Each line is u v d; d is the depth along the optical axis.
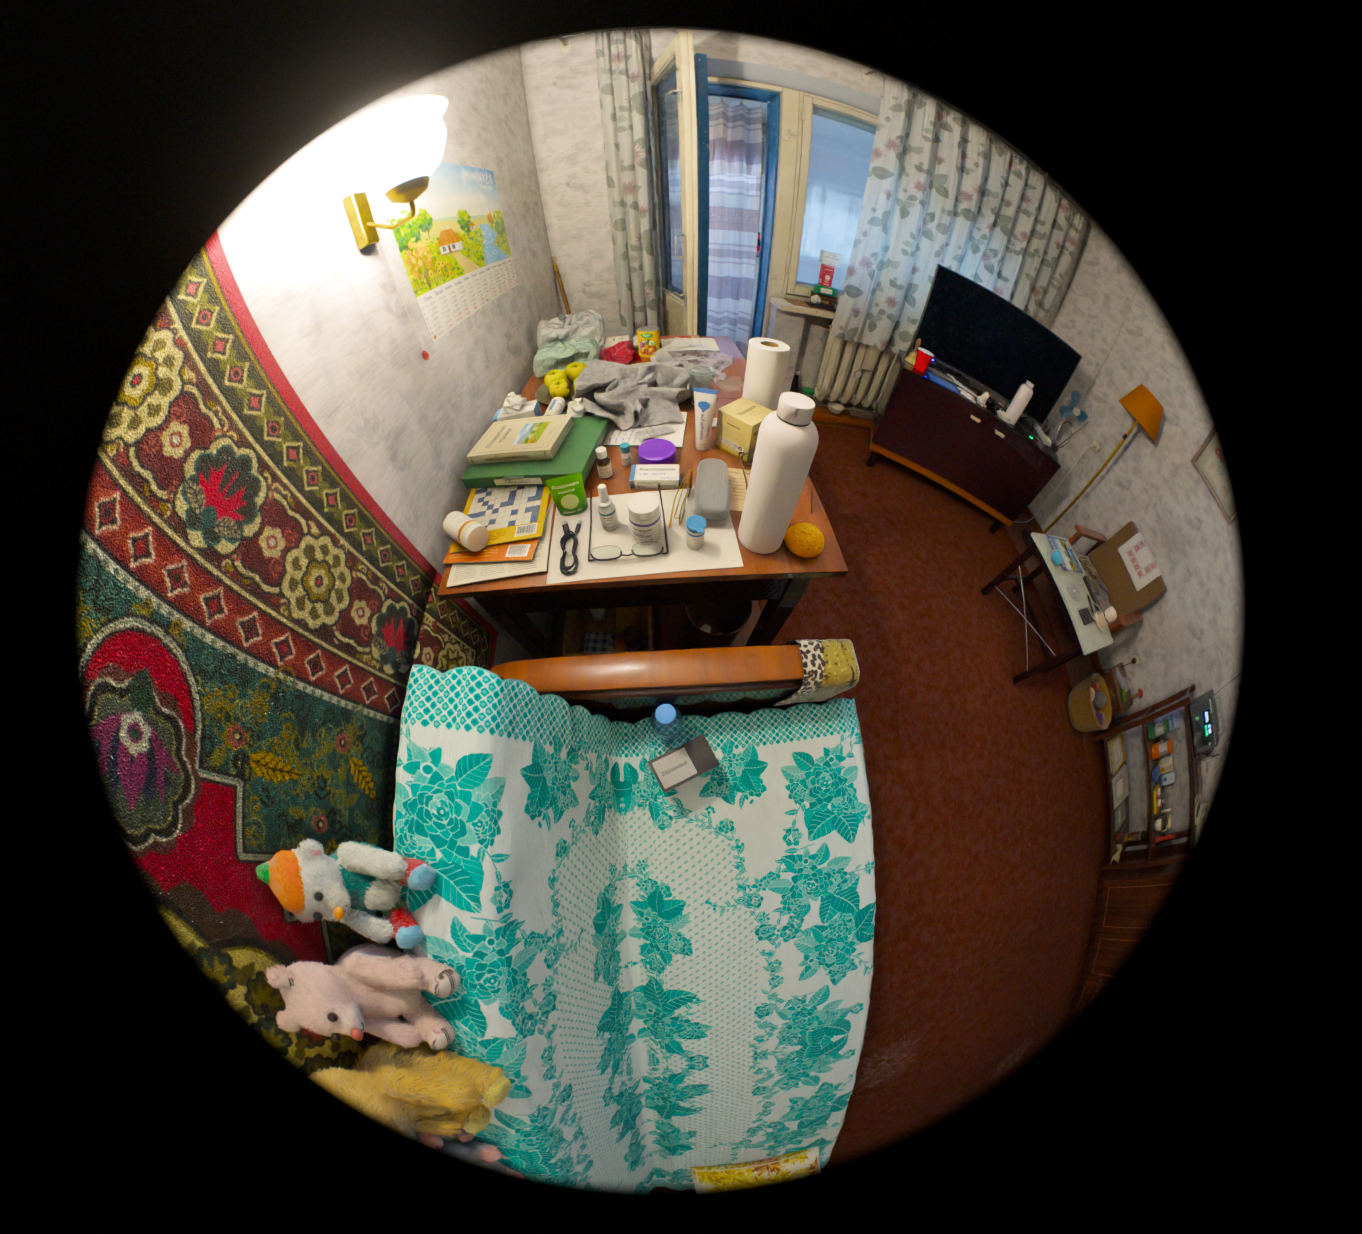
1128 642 0.770
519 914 0.329
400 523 0.496
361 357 0.316
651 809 0.688
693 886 0.596
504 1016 0.207
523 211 0.663
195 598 0.122
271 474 0.210
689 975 0.484
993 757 0.978
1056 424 1.131
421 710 0.394
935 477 1.555
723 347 1.051
